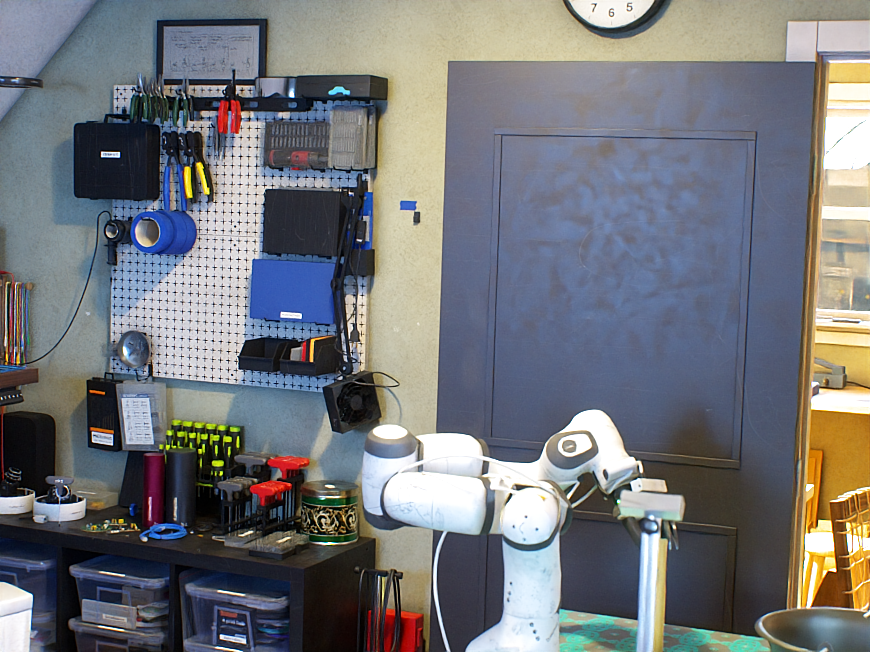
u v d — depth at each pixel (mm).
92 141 4409
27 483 4544
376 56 4126
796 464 3711
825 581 4541
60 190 4577
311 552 4020
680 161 3728
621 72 3764
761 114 3651
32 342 4657
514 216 3890
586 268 3832
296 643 3874
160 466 4230
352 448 4237
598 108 3792
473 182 3922
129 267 4469
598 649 3388
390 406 4181
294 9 4217
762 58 3710
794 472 3689
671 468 3791
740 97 3666
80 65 4517
